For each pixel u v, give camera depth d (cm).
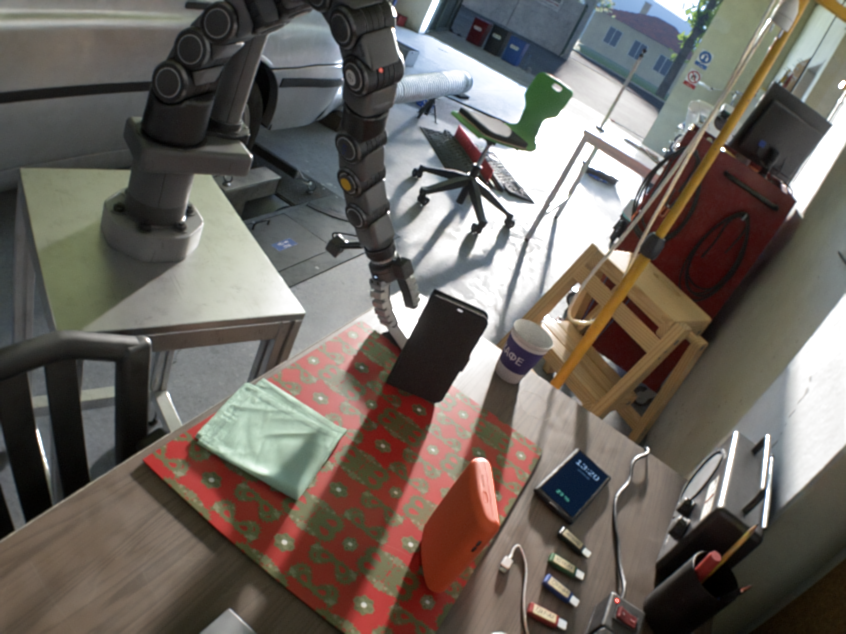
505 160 512.8
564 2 1877.9
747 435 111.5
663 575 79.4
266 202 279.7
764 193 215.3
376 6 62.0
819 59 398.8
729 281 232.6
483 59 1006.1
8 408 56.8
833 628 64.1
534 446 91.5
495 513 57.8
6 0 133.5
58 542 49.2
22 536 47.6
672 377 201.8
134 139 81.5
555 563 73.1
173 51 76.3
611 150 334.4
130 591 49.1
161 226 89.6
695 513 80.1
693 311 199.1
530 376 107.6
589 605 70.4
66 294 76.1
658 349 185.8
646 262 115.0
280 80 263.5
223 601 52.7
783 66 688.7
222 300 90.1
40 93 159.0
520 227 393.5
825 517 75.8
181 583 52.2
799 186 252.0
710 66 768.0
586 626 67.5
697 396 217.6
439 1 934.1
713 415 184.3
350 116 69.9
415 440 81.8
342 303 238.6
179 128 80.9
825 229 179.4
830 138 238.3
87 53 166.6
